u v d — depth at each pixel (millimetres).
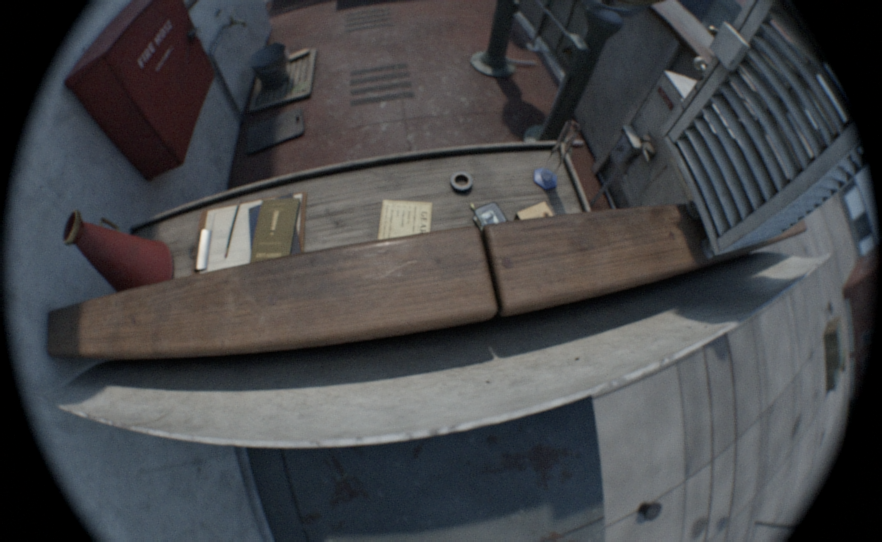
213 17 1203
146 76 588
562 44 1868
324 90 1976
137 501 460
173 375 493
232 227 699
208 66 1010
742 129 290
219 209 718
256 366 548
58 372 336
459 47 2183
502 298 420
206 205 727
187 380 476
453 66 2093
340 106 1924
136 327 367
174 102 801
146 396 392
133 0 438
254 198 735
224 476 1063
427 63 2093
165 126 770
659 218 471
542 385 378
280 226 697
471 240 439
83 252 374
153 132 720
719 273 652
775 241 498
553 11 1800
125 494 422
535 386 380
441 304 411
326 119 1885
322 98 1949
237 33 1601
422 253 430
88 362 487
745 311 367
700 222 478
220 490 980
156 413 334
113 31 363
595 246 446
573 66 1216
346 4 2438
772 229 360
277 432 313
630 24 1127
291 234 692
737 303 443
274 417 366
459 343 572
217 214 713
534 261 434
